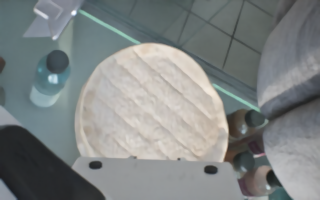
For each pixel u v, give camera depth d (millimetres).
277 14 370
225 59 1557
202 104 345
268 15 1718
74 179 91
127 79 324
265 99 338
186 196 153
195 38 1530
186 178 168
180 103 337
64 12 334
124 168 176
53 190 84
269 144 335
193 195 154
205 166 176
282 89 308
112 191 155
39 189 80
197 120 339
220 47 1565
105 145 301
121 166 178
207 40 1550
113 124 308
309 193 303
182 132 329
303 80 281
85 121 298
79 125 300
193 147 330
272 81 323
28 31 320
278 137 316
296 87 291
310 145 272
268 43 346
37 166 85
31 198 74
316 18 269
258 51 1636
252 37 1645
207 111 345
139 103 322
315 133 267
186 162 184
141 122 318
